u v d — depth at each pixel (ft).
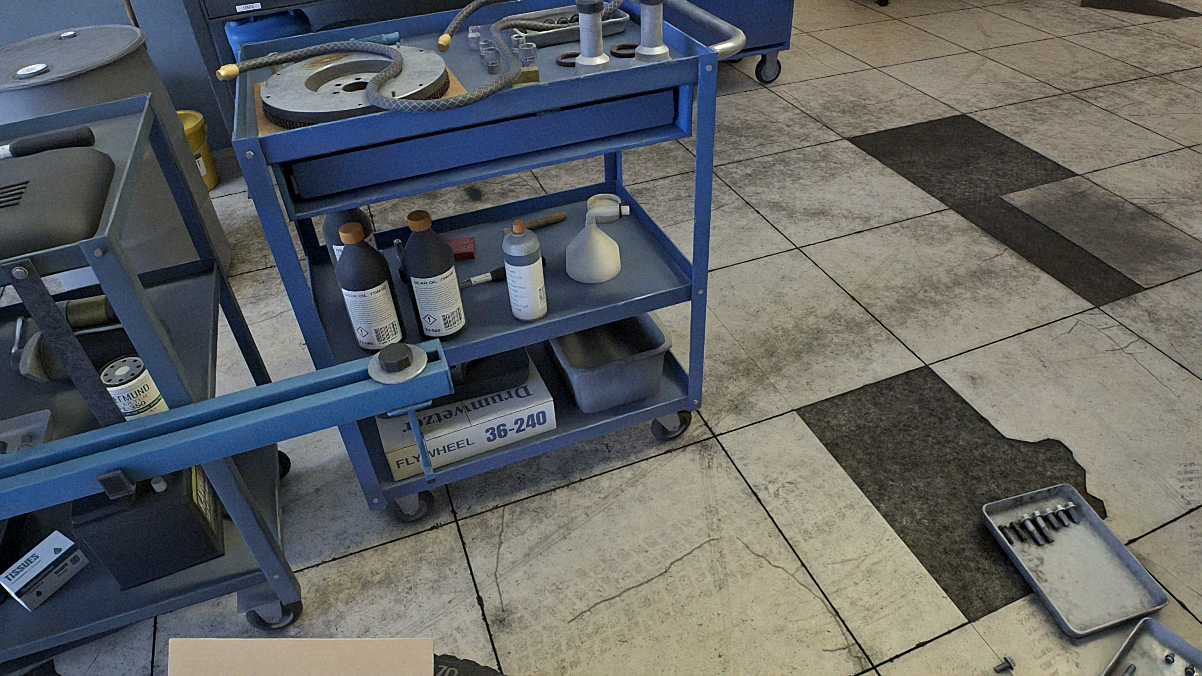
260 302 7.184
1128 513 4.883
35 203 2.803
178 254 6.813
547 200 5.512
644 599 4.571
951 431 5.541
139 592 3.954
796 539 4.865
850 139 9.530
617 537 4.935
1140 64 11.448
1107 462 5.235
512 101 3.467
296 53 3.923
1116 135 9.421
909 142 9.416
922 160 9.016
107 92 5.865
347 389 3.179
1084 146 9.187
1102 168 8.717
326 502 5.244
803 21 13.439
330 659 2.949
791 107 10.358
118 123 3.783
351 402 3.169
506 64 4.068
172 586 3.981
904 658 4.196
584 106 3.717
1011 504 4.925
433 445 4.752
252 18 8.514
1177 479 5.080
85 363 2.877
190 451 3.007
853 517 4.980
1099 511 4.926
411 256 4.068
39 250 2.730
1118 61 11.560
